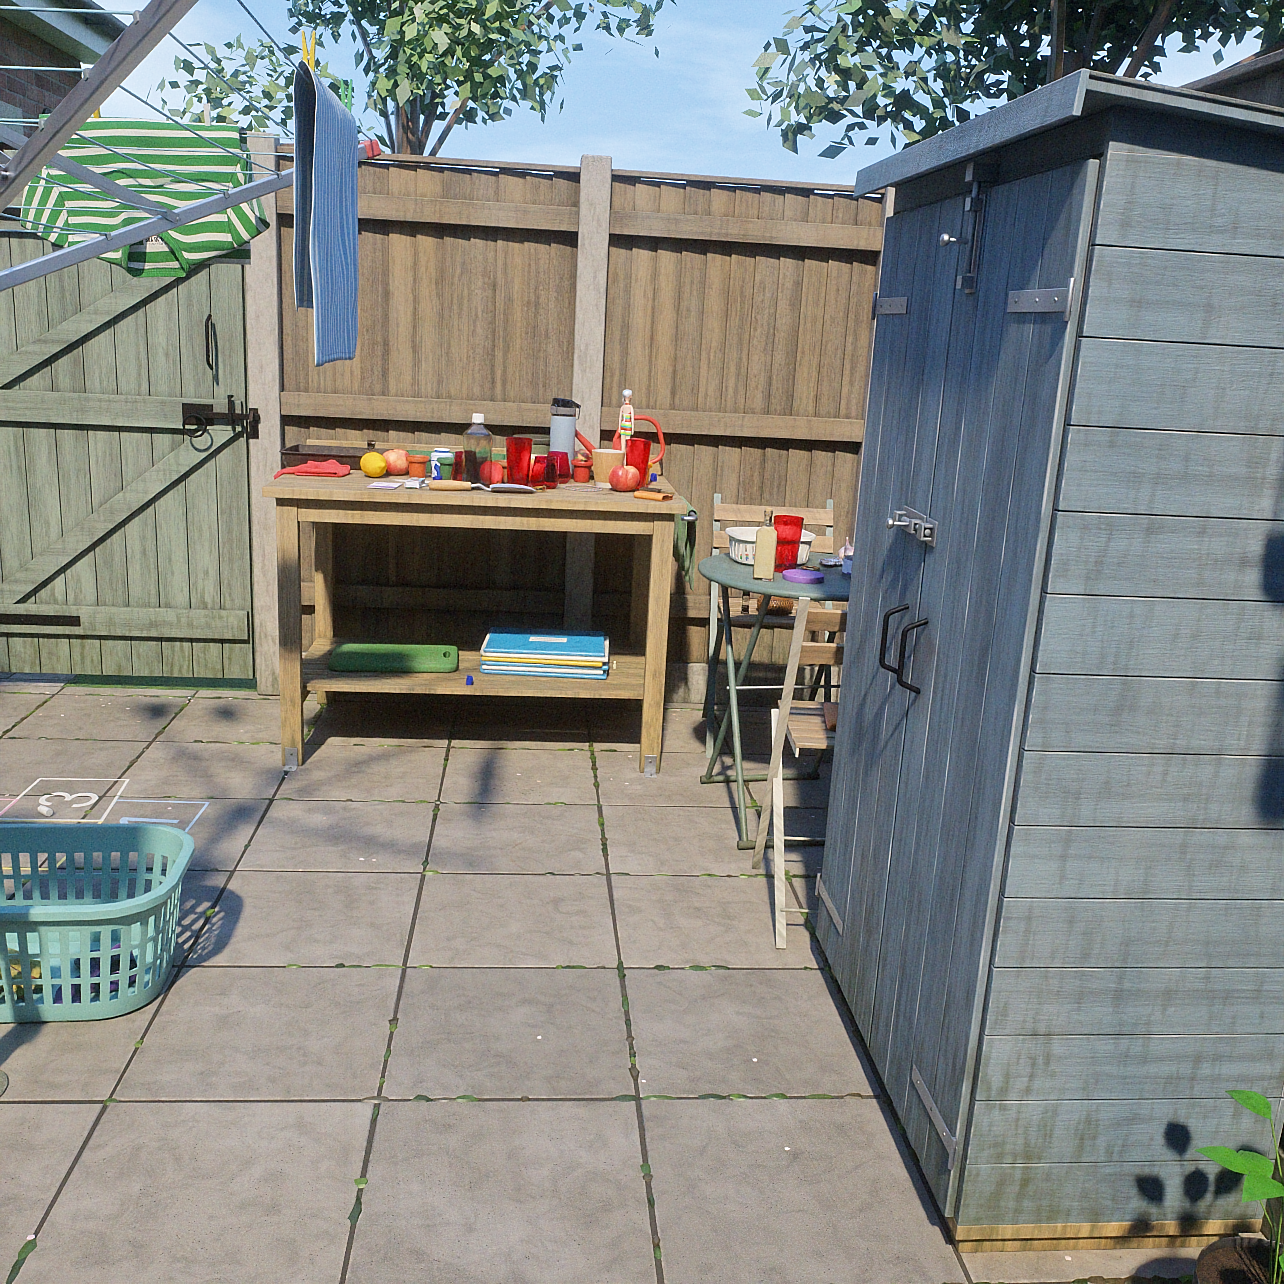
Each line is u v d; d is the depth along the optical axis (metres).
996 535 1.697
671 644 4.457
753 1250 1.841
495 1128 2.087
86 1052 2.230
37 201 2.284
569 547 4.275
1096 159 1.459
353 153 2.043
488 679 3.838
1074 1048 1.744
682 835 3.333
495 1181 1.959
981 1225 1.811
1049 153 1.595
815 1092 2.236
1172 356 1.499
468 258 4.055
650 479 4.021
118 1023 2.326
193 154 2.301
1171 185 1.445
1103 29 10.894
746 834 3.263
